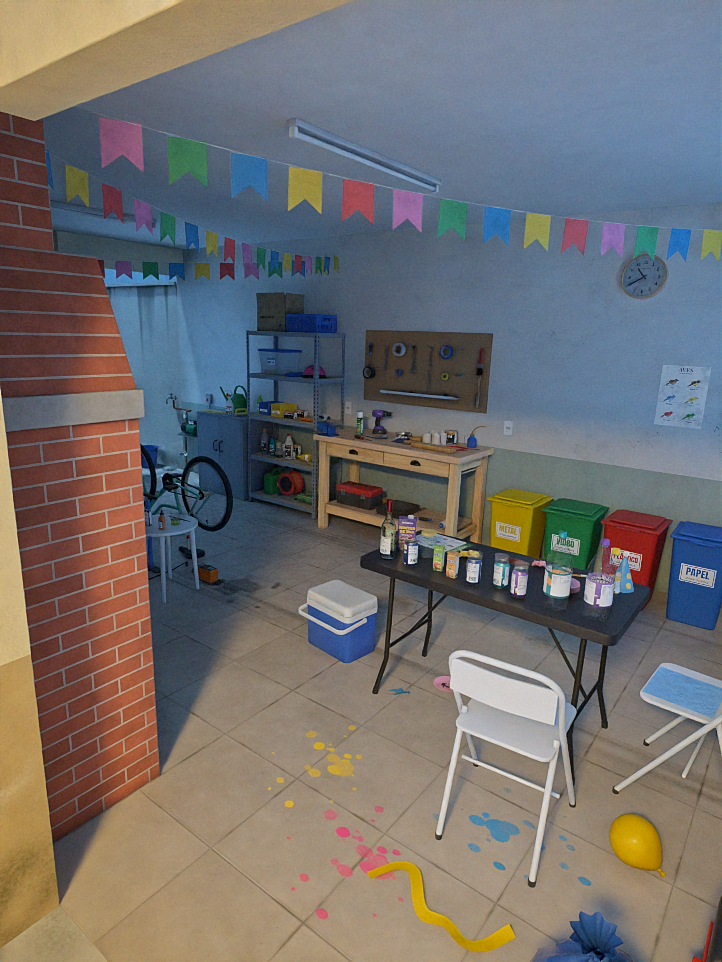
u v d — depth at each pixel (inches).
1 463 61.56
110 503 82.98
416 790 97.22
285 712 115.96
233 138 113.44
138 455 85.16
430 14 67.20
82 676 84.16
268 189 154.08
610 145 110.60
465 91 88.15
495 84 85.36
